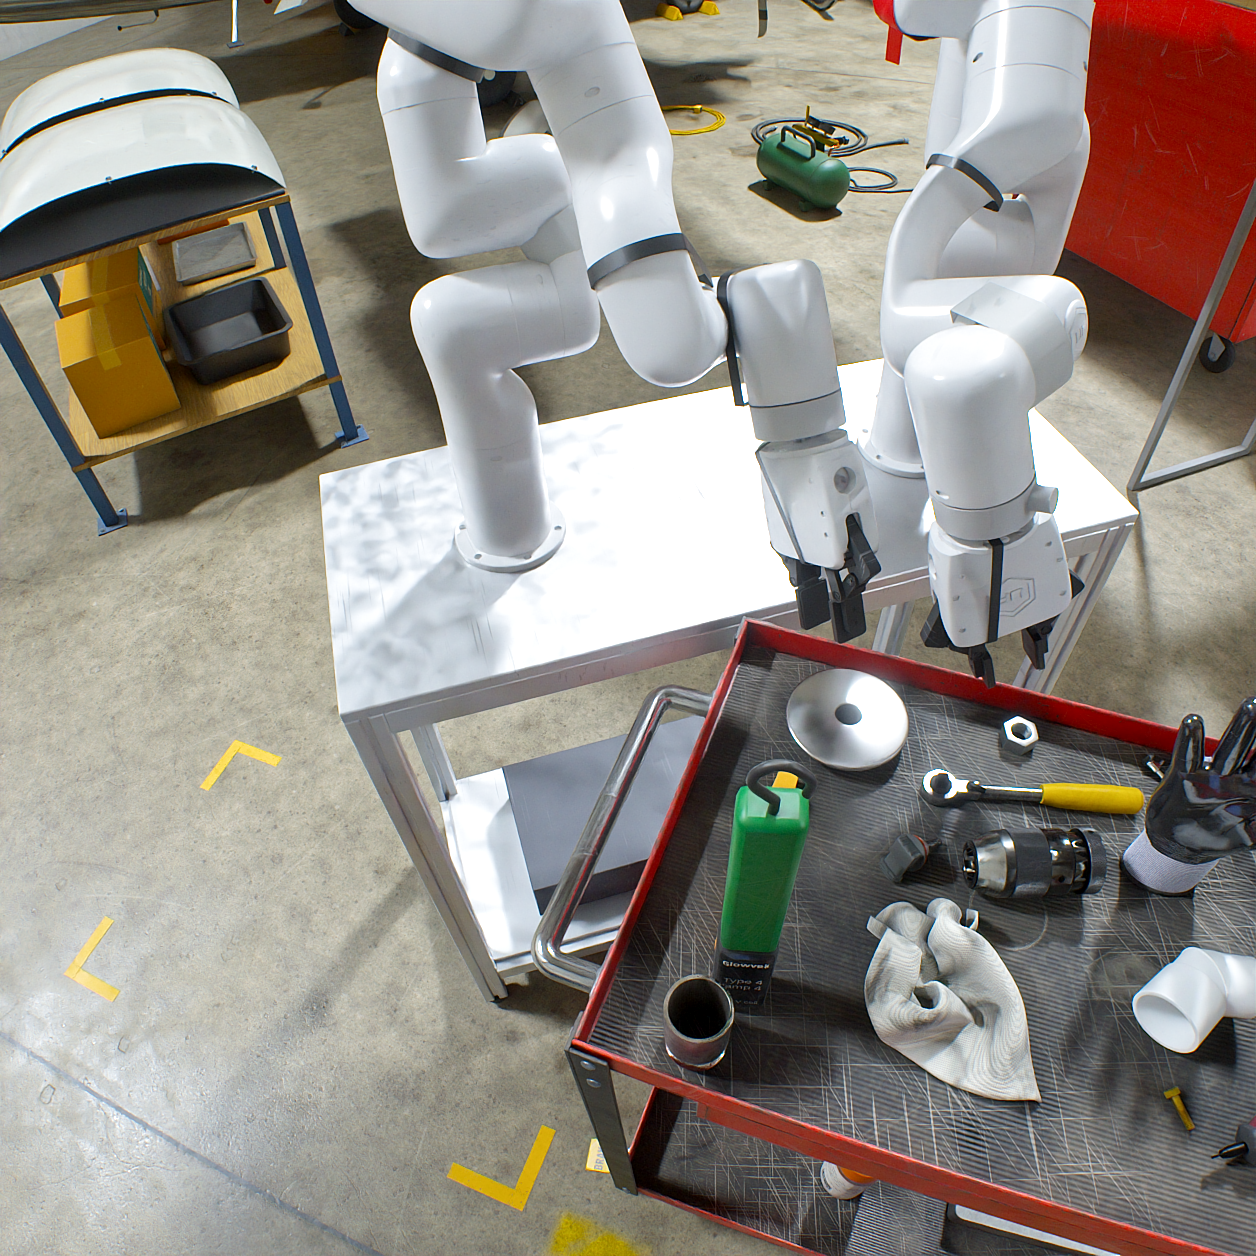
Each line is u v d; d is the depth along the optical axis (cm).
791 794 44.9
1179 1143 56.0
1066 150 55.5
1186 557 213.8
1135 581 209.1
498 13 53.6
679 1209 126.9
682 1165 119.3
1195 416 254.3
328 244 364.3
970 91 55.6
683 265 60.0
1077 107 53.1
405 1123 137.2
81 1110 138.7
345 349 301.4
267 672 204.1
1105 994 63.7
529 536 95.2
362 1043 146.4
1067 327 53.6
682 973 67.6
